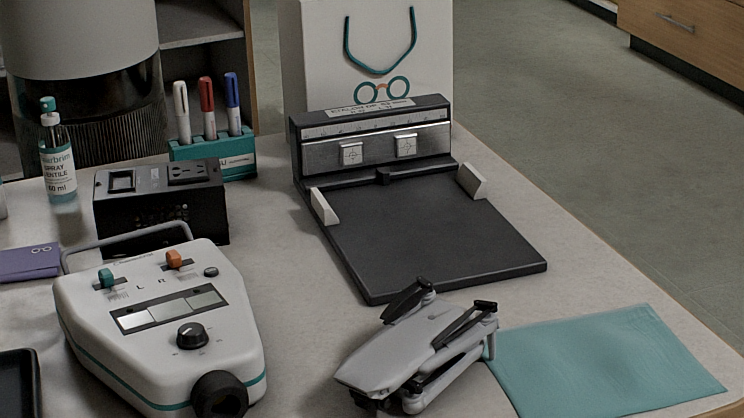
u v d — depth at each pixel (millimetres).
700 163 2984
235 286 897
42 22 1431
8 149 2968
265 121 3363
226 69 3218
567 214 1117
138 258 946
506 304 963
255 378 819
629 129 3219
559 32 4113
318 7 1167
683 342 896
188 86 3370
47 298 996
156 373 787
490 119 3318
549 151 3085
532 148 3108
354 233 1069
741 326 2228
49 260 1043
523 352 887
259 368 820
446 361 833
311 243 1078
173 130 3040
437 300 886
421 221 1087
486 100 3466
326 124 1149
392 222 1087
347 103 1234
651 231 2628
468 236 1055
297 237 1091
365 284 979
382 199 1135
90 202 1181
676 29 3514
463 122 3302
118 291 895
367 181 1166
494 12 4378
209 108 1177
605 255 1036
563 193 2835
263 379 830
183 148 1177
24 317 966
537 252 1022
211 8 3119
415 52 1242
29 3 1422
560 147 3109
